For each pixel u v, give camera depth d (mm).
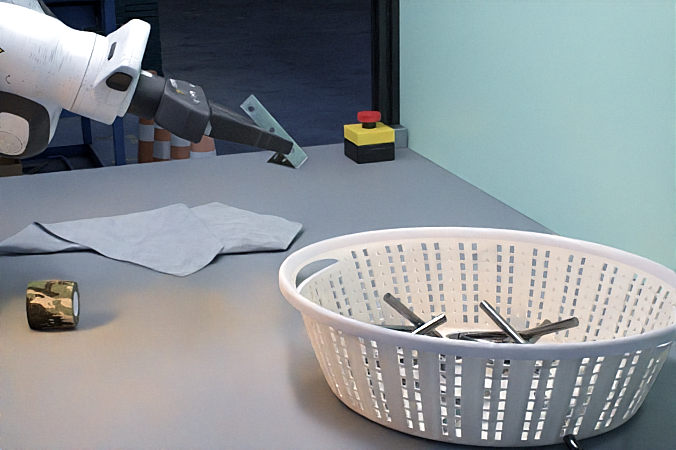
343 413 1138
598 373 1028
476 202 1798
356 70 7172
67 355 1280
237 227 1611
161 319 1373
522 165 1722
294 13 9664
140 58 1219
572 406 1040
